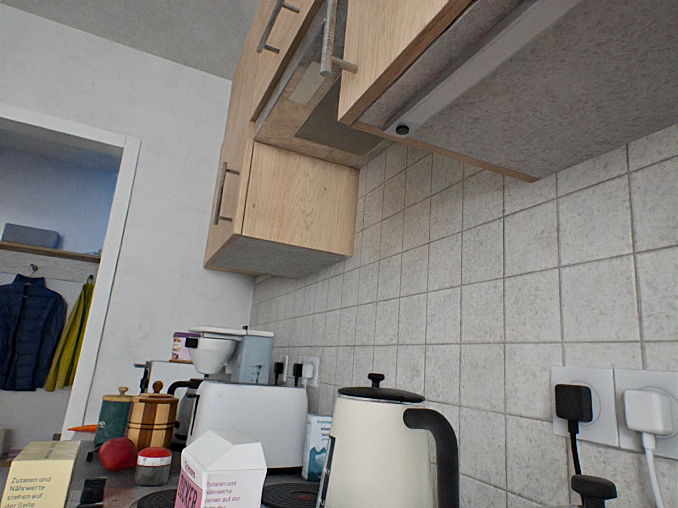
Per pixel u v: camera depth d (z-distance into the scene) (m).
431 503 0.558
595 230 0.584
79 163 3.589
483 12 0.383
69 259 3.446
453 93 0.471
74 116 2.019
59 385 3.173
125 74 2.143
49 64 2.018
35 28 2.023
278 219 1.160
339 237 1.224
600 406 0.529
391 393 0.571
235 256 1.351
